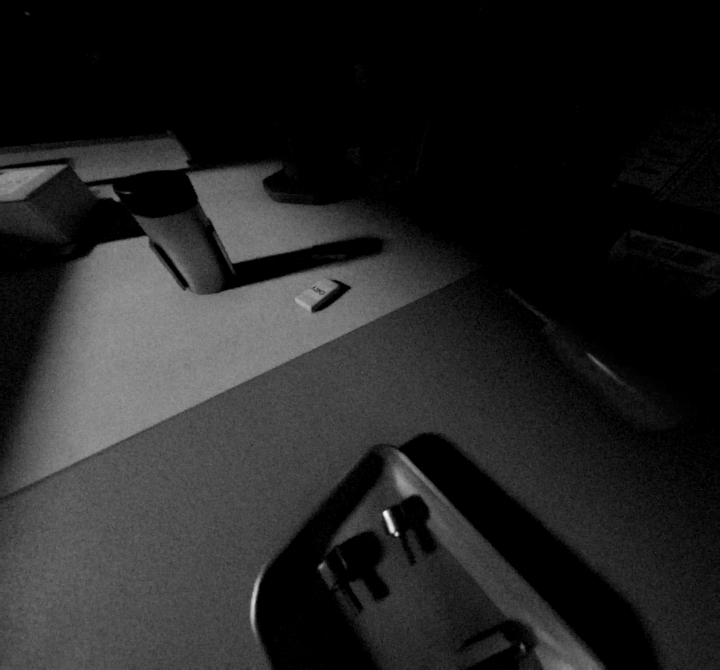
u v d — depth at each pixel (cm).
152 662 8.1
